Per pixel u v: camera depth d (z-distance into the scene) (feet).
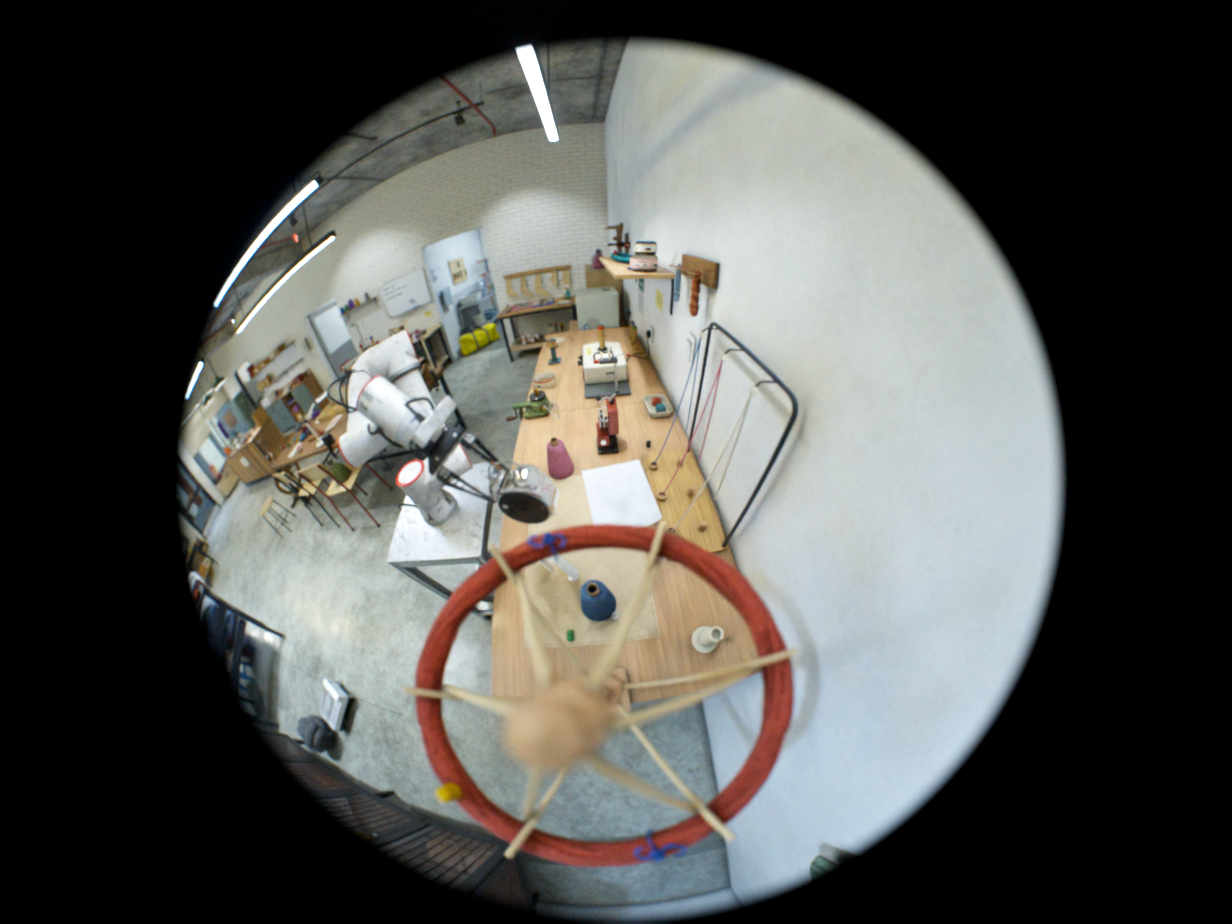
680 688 1.739
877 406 0.817
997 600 0.234
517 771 2.679
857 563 0.993
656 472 3.130
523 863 1.228
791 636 1.513
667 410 3.983
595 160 6.190
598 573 2.421
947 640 0.405
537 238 8.777
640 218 3.840
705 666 1.842
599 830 1.966
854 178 0.385
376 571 4.992
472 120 2.675
